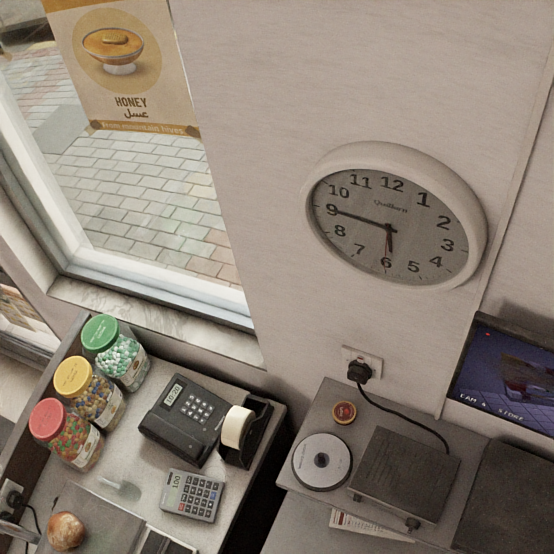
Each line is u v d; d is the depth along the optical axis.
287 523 1.350
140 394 1.461
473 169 0.563
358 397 1.242
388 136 0.562
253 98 0.563
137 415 1.440
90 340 1.254
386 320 0.945
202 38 0.482
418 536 1.142
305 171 0.667
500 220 0.611
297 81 0.520
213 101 0.583
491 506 1.089
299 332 1.109
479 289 0.752
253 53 0.493
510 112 0.466
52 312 1.581
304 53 0.477
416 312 0.887
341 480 1.173
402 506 1.106
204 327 1.400
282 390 1.445
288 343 1.175
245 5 0.425
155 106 0.744
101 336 1.257
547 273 0.673
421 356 1.012
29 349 2.330
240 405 1.451
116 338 1.271
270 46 0.478
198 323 1.404
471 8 0.364
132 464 1.395
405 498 1.111
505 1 0.343
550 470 1.114
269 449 1.518
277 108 0.570
